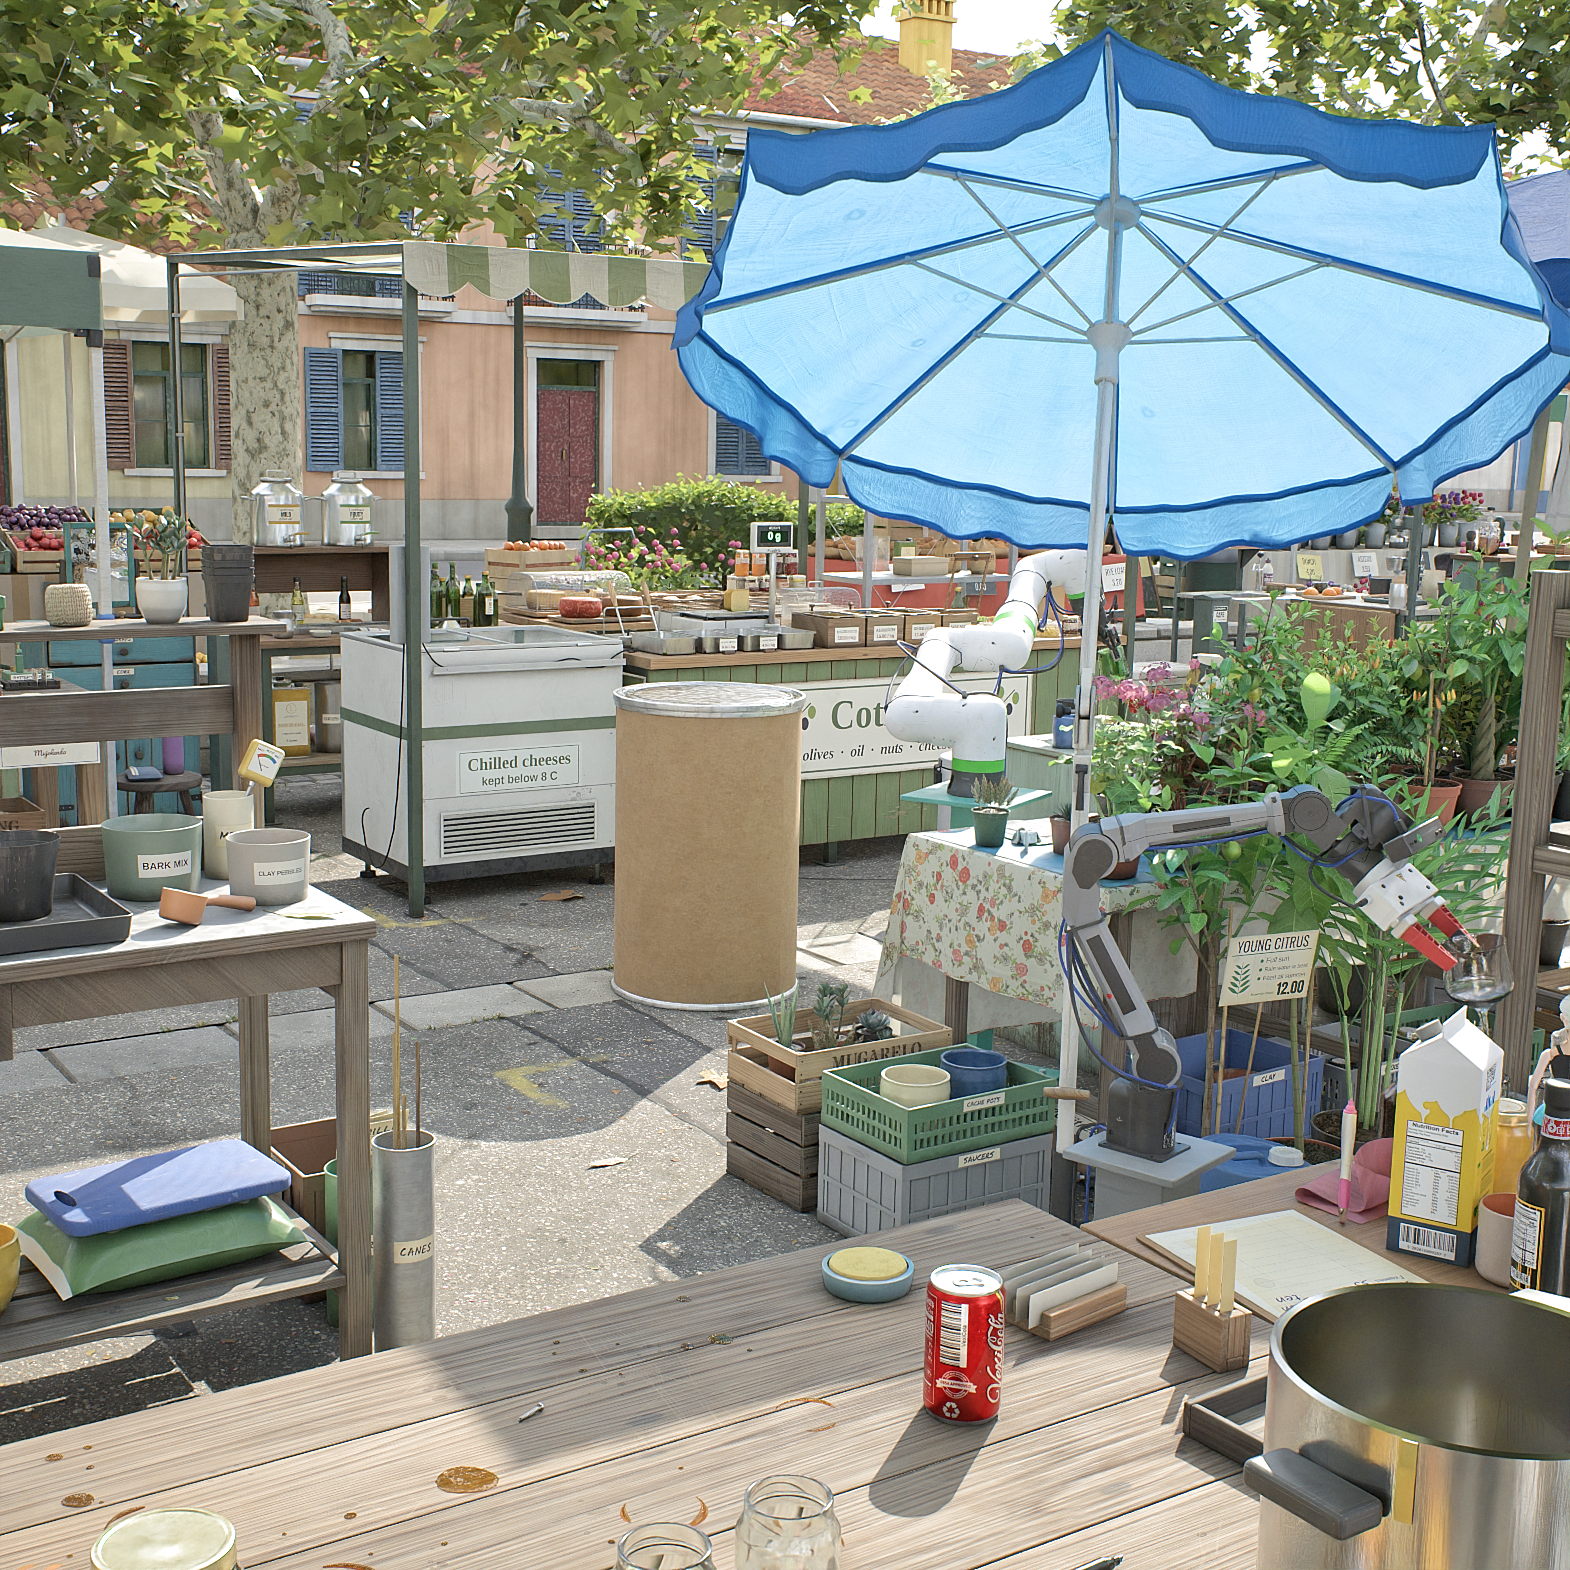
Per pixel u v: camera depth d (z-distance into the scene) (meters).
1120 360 4.457
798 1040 4.773
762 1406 1.755
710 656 7.570
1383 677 5.001
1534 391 3.966
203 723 3.816
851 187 3.798
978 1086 4.360
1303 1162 3.929
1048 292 4.296
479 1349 1.851
